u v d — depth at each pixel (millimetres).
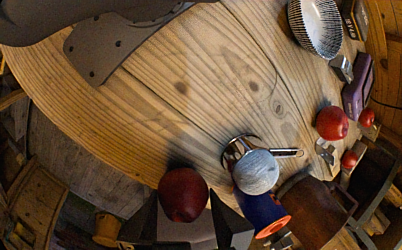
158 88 142
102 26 92
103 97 129
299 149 237
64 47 85
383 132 300
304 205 204
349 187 624
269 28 140
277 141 216
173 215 143
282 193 265
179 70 140
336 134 173
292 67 169
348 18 125
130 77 130
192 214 136
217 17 125
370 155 509
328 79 196
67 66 102
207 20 125
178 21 119
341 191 203
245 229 97
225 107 169
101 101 130
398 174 228
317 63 177
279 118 198
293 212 215
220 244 117
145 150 167
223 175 216
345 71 159
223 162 194
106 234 1099
